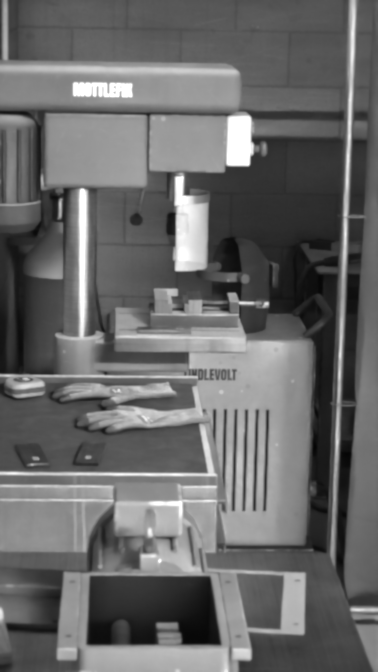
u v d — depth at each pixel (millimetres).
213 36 6026
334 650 2232
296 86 6079
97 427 2973
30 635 2263
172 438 2948
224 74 3525
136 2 5988
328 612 2366
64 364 3709
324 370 5684
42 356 4681
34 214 3637
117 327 3674
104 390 3228
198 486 2695
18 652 2205
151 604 2034
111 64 3586
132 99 3524
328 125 6115
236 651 1806
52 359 4675
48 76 3507
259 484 4678
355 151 6141
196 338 3593
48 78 3507
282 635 2280
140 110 3538
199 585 2031
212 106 3537
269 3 6009
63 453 2843
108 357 3712
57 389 3223
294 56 6055
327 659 2202
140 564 2039
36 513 2691
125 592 2029
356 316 6278
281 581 2483
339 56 6062
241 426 4639
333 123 6114
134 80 3516
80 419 3028
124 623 2024
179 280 6218
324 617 2347
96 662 1801
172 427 3020
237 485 4676
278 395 4623
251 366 4602
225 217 6174
